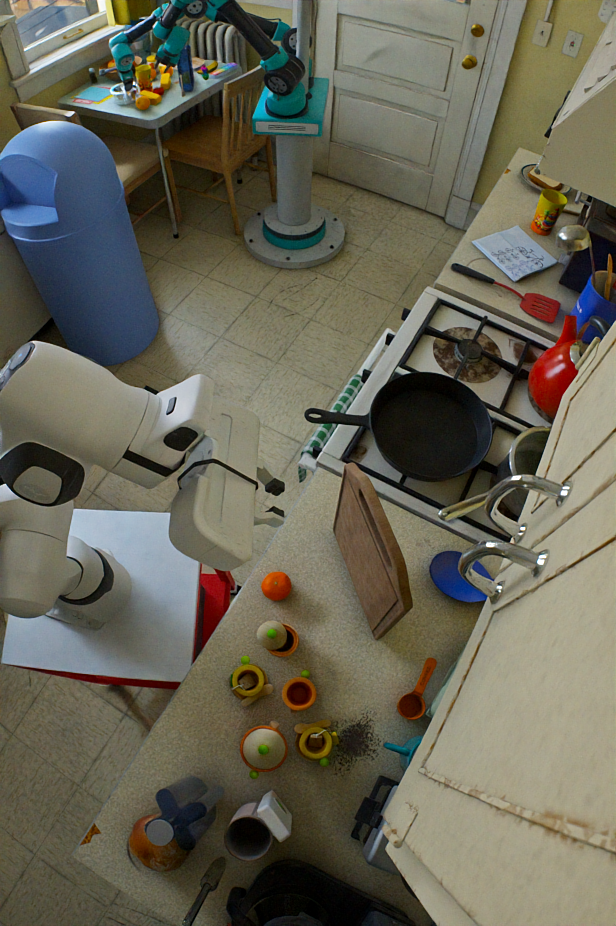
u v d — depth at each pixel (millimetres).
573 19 1678
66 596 914
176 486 2013
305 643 890
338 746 806
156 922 1261
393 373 1205
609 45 410
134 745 1547
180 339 2367
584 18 1651
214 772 775
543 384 1102
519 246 1421
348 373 2307
